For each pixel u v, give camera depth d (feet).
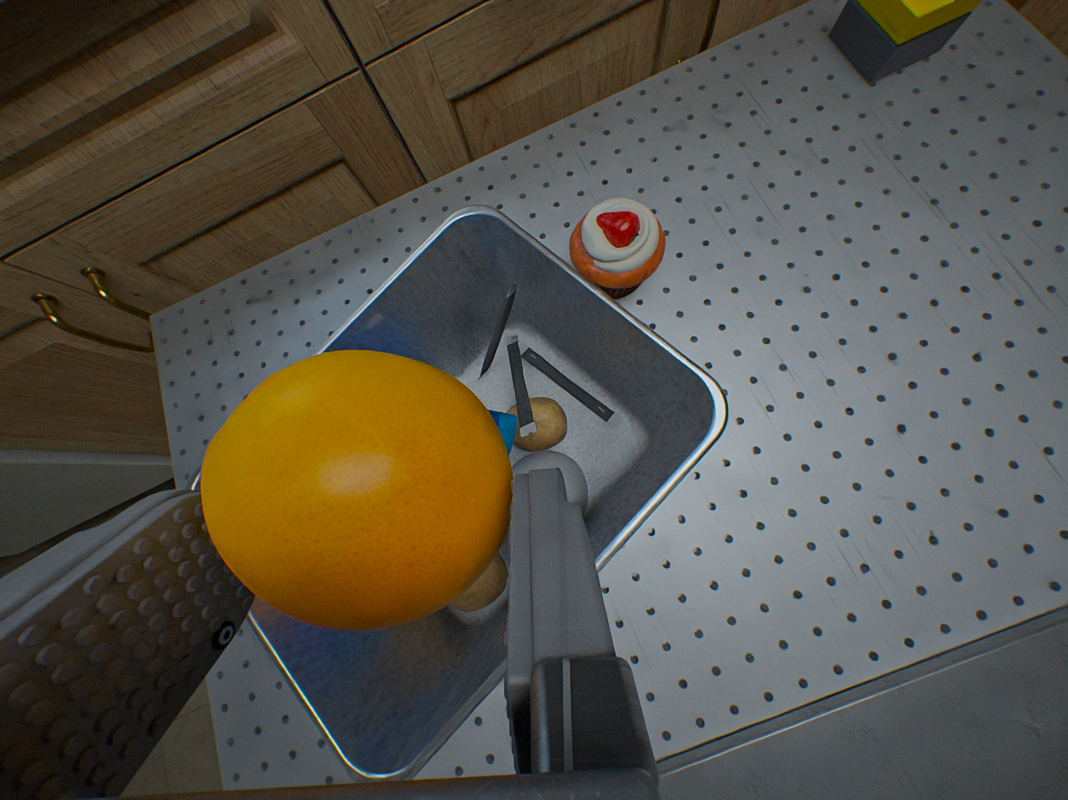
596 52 1.621
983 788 0.744
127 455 2.882
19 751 0.168
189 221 1.524
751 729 0.836
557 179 1.216
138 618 0.223
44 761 0.178
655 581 0.937
